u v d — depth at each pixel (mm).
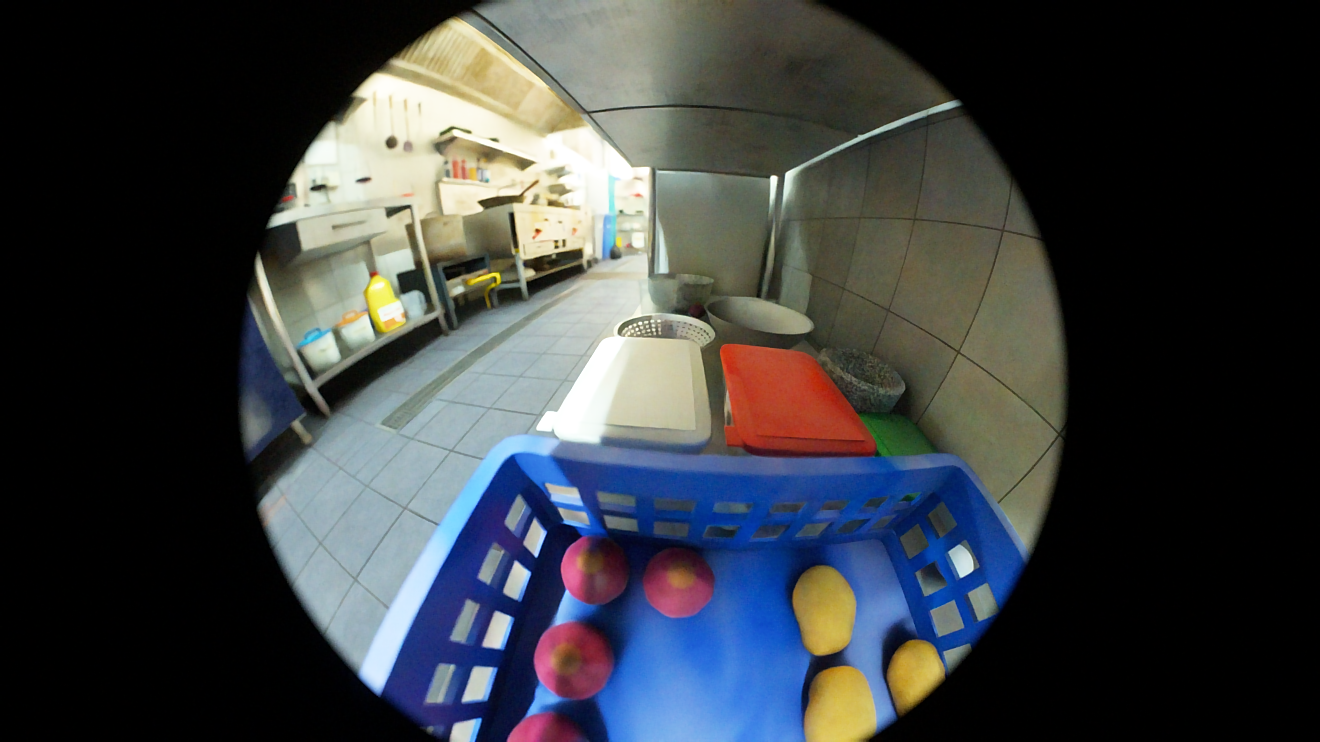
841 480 157
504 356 1056
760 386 331
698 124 335
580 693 106
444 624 86
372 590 246
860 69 108
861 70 108
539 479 192
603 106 270
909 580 158
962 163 164
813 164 644
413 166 1094
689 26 109
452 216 1207
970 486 124
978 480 121
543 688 120
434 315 1173
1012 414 152
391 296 952
